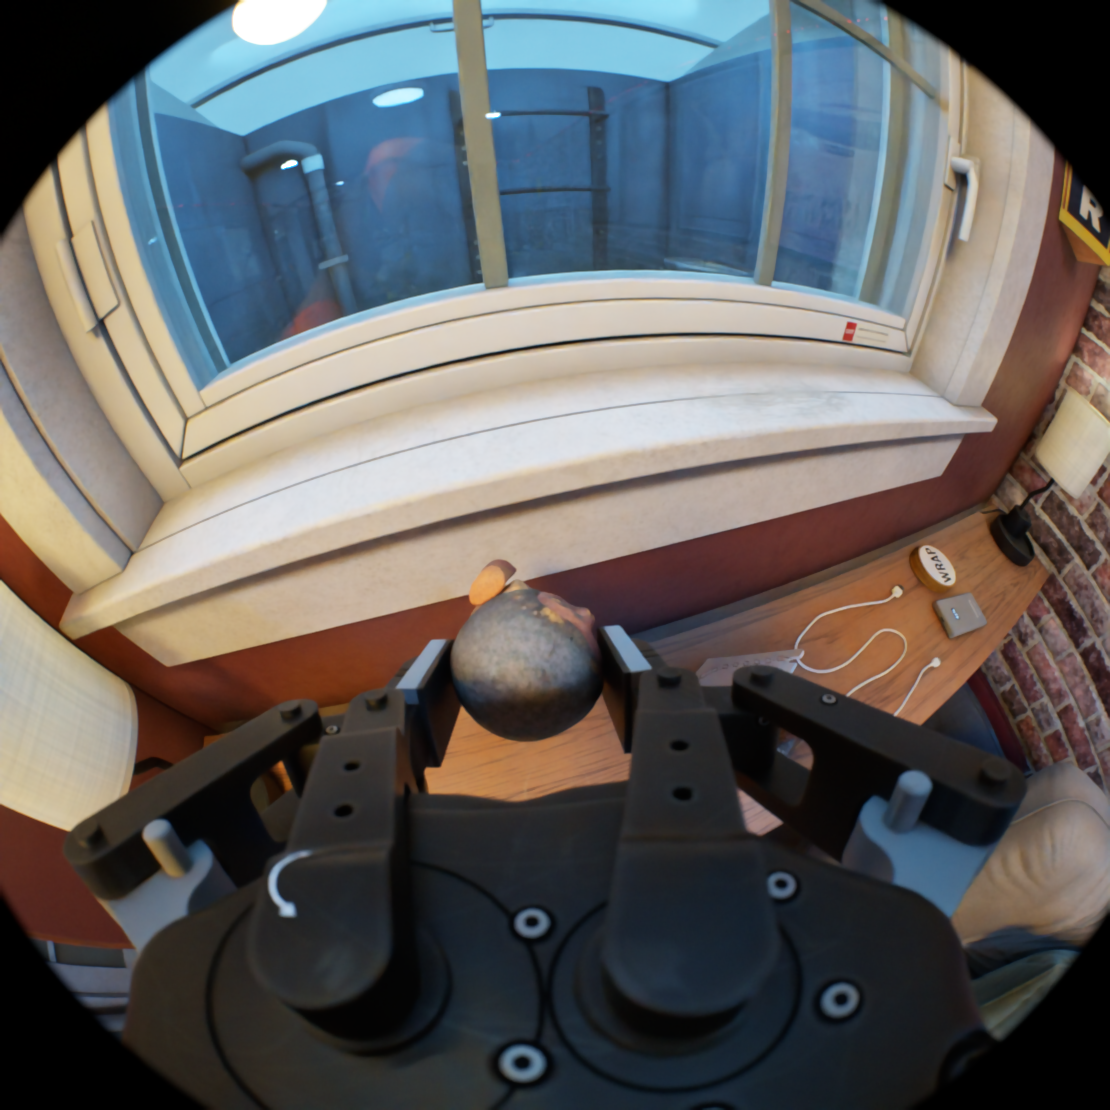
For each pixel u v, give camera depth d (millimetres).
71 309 66
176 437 173
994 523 506
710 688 76
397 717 63
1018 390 283
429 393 224
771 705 58
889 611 431
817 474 279
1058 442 283
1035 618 477
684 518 276
